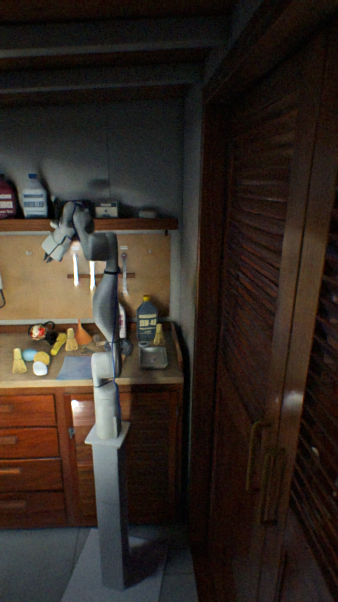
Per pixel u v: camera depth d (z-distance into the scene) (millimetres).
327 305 592
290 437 735
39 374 1558
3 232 1853
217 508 1520
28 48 856
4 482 1697
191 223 1538
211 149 1185
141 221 1679
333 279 569
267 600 890
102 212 1707
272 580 853
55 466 1679
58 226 1436
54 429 1614
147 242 1885
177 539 1790
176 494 1789
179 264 1945
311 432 648
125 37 856
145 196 1826
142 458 1688
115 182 1798
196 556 1714
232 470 1255
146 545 1748
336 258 556
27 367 1641
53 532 1829
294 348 708
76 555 1715
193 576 1621
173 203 1842
